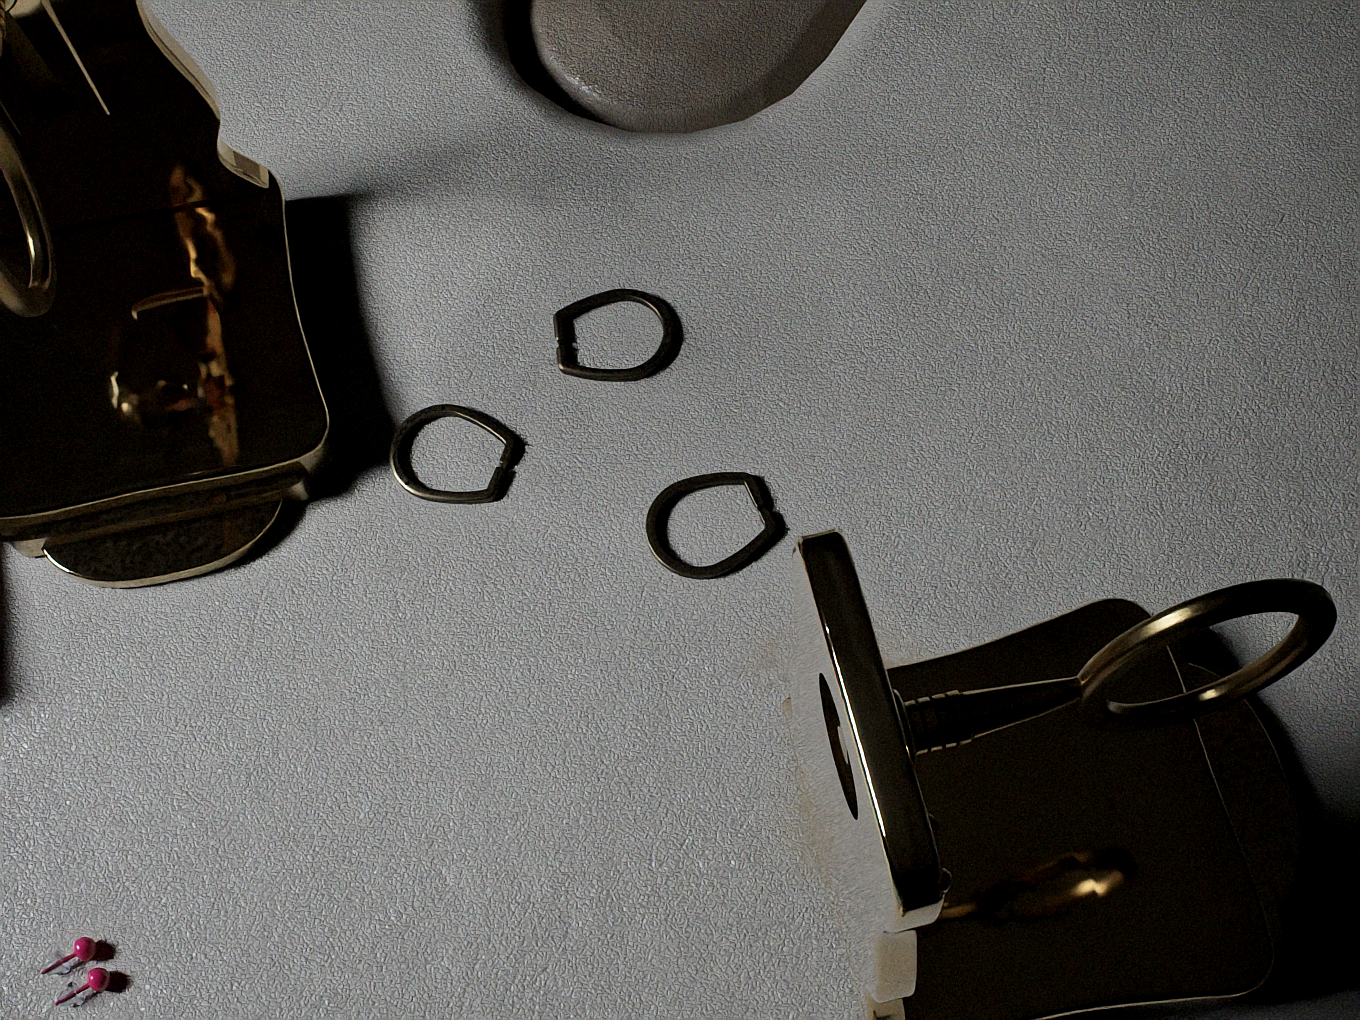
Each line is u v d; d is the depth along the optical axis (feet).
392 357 1.816
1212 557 1.685
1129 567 1.684
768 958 1.546
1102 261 1.827
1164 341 1.785
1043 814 1.522
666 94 1.998
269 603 1.707
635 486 1.743
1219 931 1.474
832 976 1.537
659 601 1.691
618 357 1.804
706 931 1.558
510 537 1.725
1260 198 1.851
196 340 1.757
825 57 2.063
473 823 1.608
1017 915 1.487
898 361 1.788
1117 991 1.457
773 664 1.659
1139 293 1.809
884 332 1.803
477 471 1.757
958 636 1.663
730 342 1.806
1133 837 1.510
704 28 2.020
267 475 1.713
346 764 1.636
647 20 2.028
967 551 1.698
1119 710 1.266
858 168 1.888
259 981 1.557
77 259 1.804
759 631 1.673
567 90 2.026
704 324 1.816
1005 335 1.796
